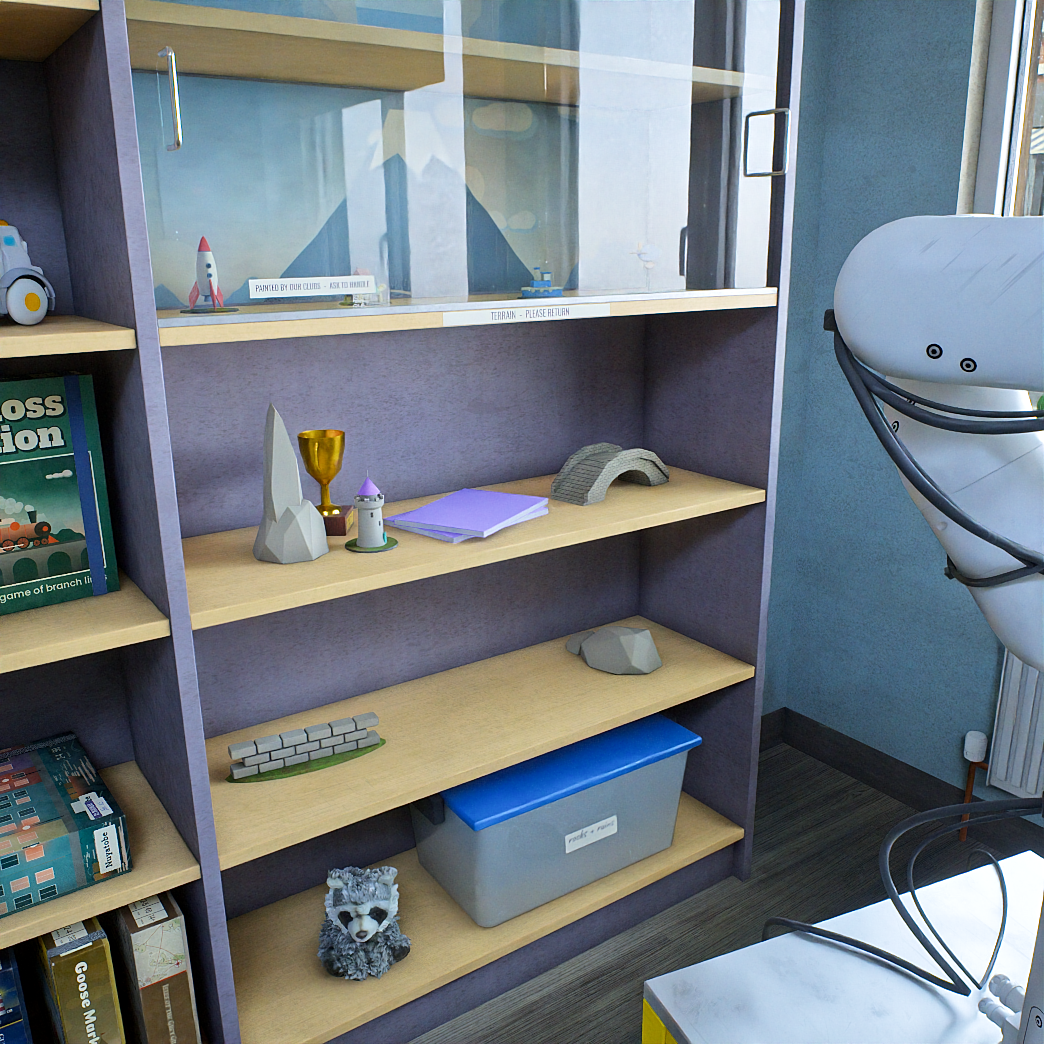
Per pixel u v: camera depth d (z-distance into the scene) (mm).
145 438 1165
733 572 1926
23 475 1216
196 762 1280
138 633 1201
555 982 1783
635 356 2020
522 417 1890
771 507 1834
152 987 1327
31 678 1472
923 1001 733
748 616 1913
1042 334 455
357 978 1608
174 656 1232
